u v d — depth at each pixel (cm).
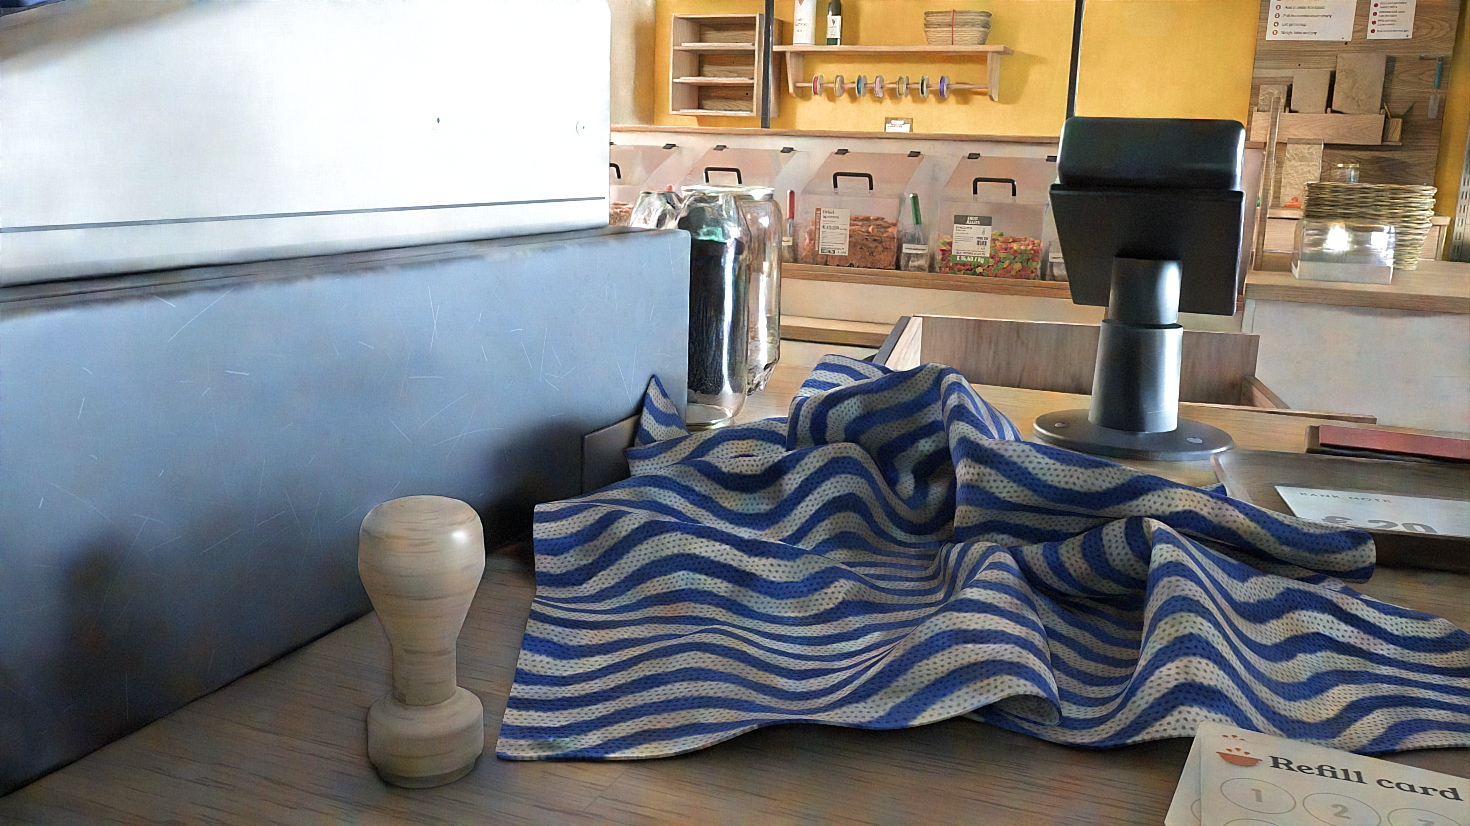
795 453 45.7
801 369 82.1
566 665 34.2
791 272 271.5
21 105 28.6
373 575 26.8
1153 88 503.8
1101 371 63.6
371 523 27.0
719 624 37.4
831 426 48.2
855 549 44.4
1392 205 257.5
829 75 554.6
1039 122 523.4
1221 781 26.3
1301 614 36.9
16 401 26.0
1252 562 42.2
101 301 27.7
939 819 27.3
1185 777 26.6
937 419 46.0
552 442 46.6
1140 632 37.8
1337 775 26.7
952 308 259.8
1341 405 223.9
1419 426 219.6
